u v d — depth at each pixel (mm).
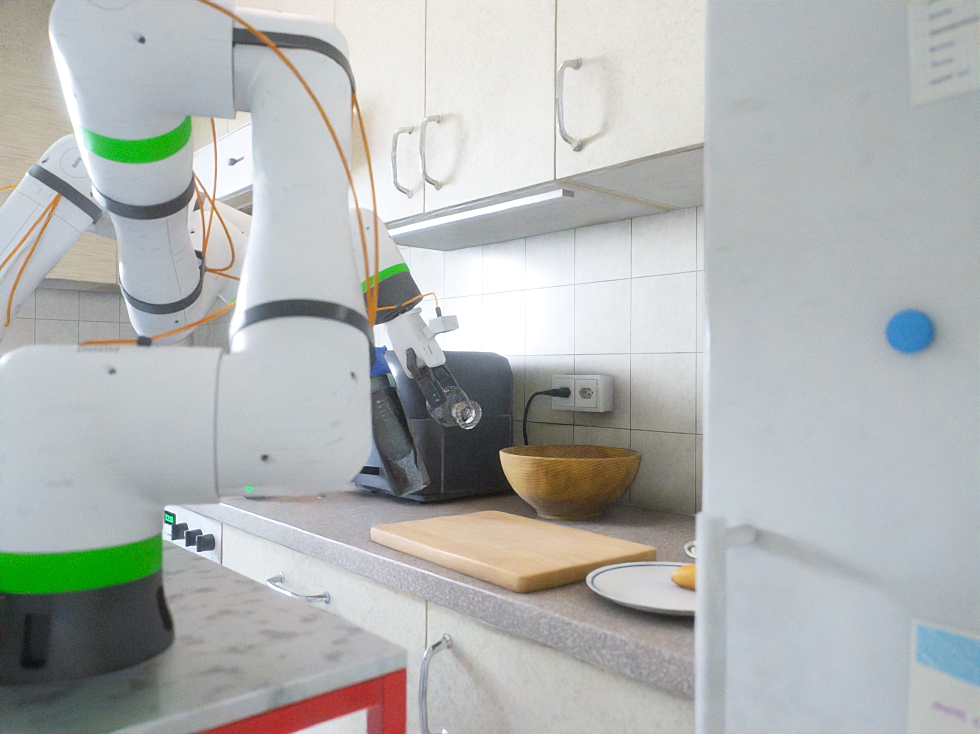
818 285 574
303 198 727
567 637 818
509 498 1595
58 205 1089
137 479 606
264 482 644
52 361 605
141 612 621
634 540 1202
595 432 1594
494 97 1350
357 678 616
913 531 522
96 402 592
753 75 617
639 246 1517
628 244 1537
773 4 605
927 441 517
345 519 1354
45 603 579
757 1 615
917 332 515
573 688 857
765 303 606
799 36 589
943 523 509
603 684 825
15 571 579
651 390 1490
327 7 1798
